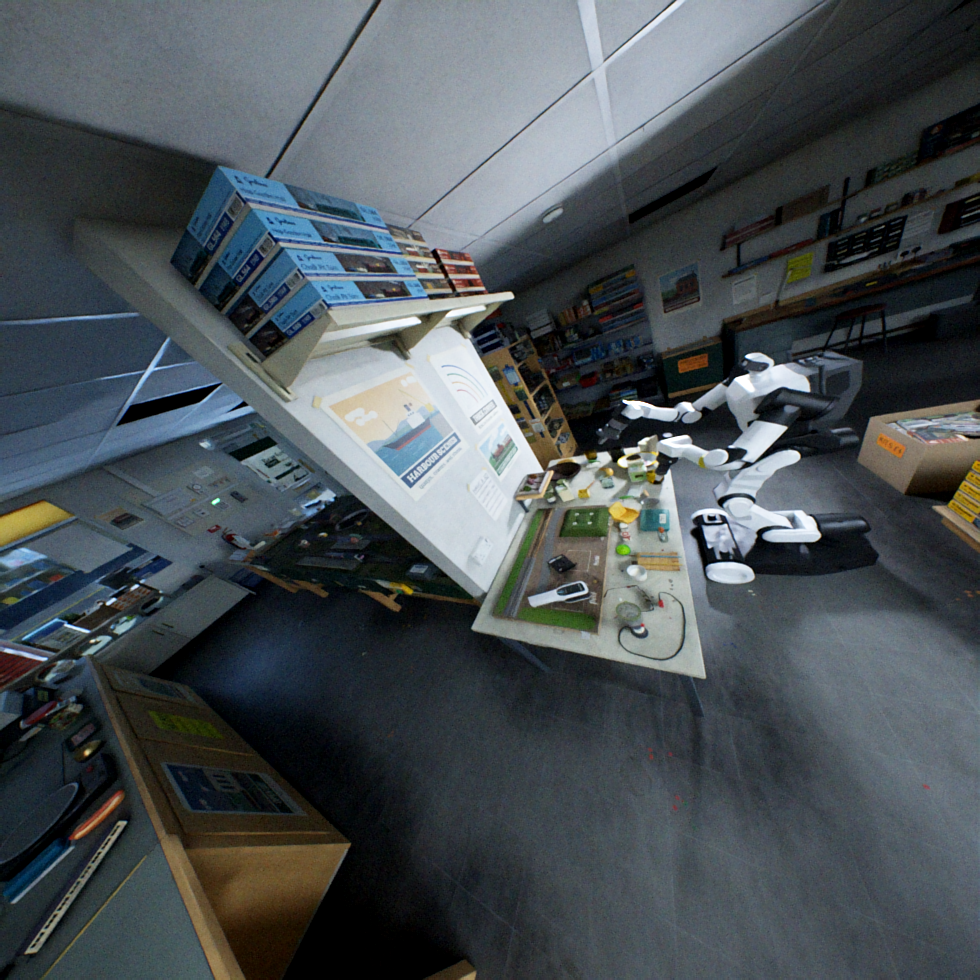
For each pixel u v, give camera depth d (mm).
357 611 2656
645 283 3626
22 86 336
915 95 2280
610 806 1083
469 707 1572
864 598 1333
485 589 1302
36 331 738
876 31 1087
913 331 3219
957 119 2254
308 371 798
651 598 991
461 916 996
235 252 510
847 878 808
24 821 992
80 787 1041
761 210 2928
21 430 1320
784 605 1429
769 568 1511
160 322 637
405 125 608
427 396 1187
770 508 1940
